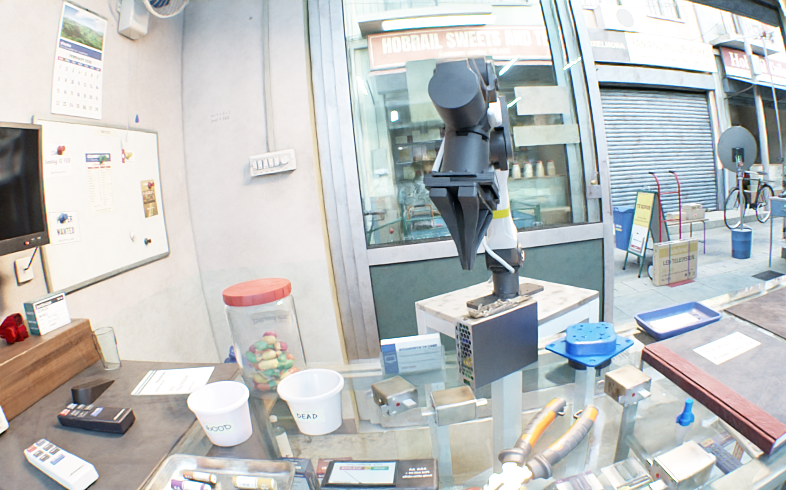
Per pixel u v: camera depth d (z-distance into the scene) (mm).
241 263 1801
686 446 283
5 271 624
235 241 1787
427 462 360
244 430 446
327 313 1834
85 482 288
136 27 1147
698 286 3213
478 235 531
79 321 663
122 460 365
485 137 499
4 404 372
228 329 1846
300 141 1730
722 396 345
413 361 624
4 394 380
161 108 1504
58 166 853
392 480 336
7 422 365
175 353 1468
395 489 323
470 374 558
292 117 1714
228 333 1849
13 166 528
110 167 1133
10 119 633
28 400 439
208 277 1810
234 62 1672
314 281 1814
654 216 3962
